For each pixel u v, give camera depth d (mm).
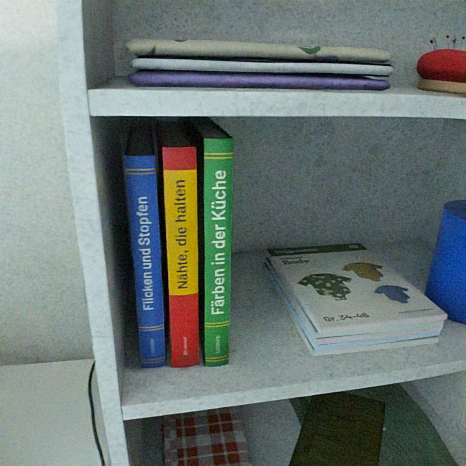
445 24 648
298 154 685
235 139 654
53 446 577
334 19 614
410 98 336
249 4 584
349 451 675
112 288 383
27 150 634
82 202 315
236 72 341
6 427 600
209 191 376
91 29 321
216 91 304
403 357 475
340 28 621
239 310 557
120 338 435
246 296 592
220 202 381
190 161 367
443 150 722
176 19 573
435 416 759
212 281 412
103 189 356
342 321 469
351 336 472
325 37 622
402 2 622
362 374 448
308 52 346
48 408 644
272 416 759
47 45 584
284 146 675
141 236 389
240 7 583
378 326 470
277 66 341
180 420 702
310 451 676
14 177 645
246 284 624
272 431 727
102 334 362
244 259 705
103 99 291
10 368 726
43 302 735
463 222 503
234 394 419
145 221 384
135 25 565
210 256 401
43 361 781
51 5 564
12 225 673
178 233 390
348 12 614
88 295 346
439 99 341
